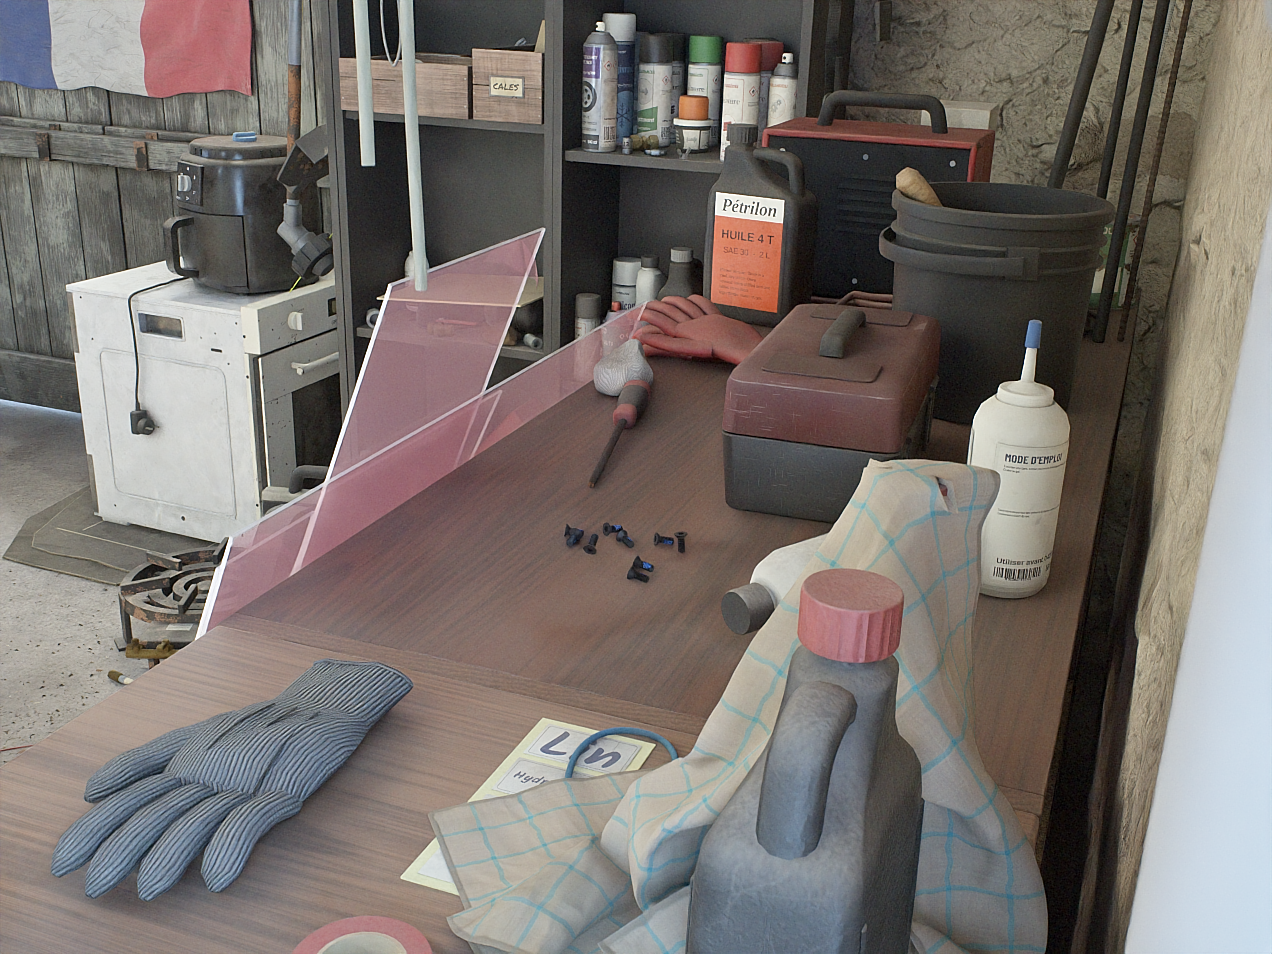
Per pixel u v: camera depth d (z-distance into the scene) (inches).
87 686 100.98
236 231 116.53
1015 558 40.73
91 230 149.28
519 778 30.38
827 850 18.25
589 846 26.19
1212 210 41.63
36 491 136.87
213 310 115.38
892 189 74.01
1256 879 3.09
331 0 99.90
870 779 19.11
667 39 98.00
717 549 44.35
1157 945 3.37
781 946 18.34
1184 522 29.09
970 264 54.29
